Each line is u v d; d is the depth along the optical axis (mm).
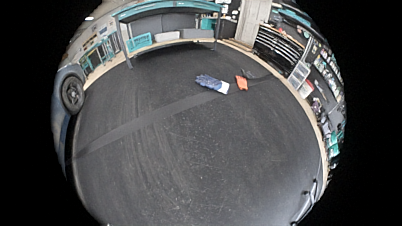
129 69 834
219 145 403
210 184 297
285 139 413
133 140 377
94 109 452
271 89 737
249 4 685
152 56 1037
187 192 270
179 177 309
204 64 854
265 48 1172
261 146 397
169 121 459
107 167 244
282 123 491
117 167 270
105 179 191
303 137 406
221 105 541
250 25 1346
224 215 191
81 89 386
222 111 516
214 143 408
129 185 234
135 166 303
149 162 329
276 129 460
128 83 650
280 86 841
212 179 311
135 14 298
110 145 327
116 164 277
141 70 782
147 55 1097
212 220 176
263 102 597
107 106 485
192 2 408
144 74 726
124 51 584
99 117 416
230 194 263
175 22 981
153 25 844
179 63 848
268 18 640
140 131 411
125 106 496
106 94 570
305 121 527
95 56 1214
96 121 390
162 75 704
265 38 1002
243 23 1453
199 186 290
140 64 889
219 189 282
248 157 366
